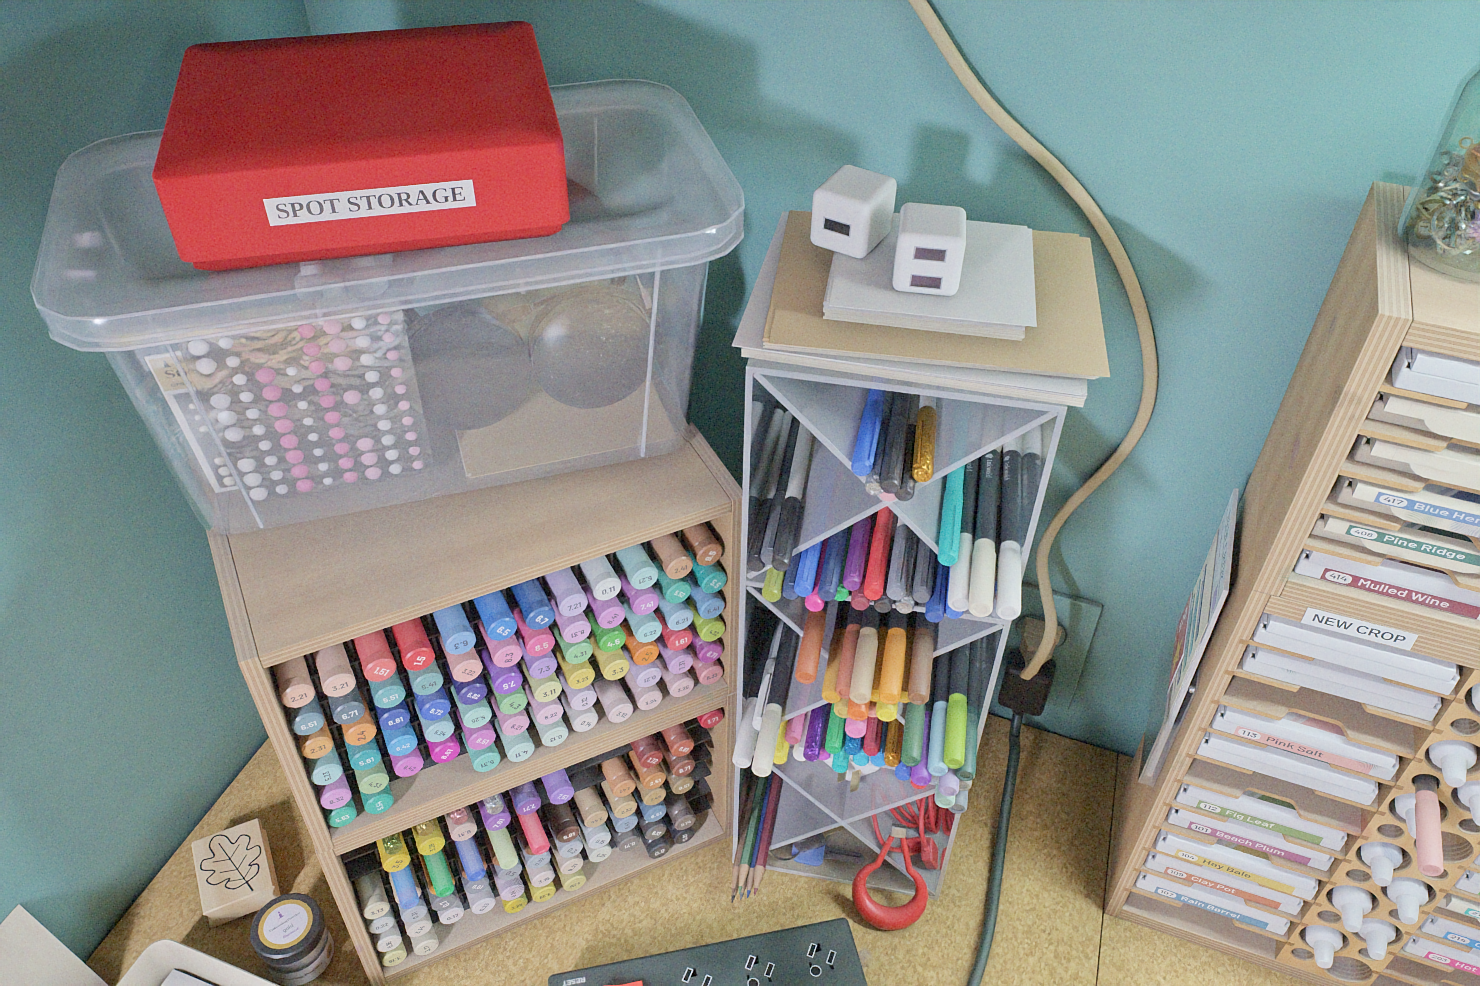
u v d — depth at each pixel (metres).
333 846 0.653
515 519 0.612
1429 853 0.593
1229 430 0.698
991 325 0.533
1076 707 0.895
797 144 0.682
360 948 0.727
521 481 0.633
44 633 0.674
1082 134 0.619
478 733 0.656
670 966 0.742
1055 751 0.906
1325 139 0.577
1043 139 0.628
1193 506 0.741
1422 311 0.480
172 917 0.797
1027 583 0.833
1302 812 0.682
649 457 0.649
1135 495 0.752
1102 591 0.813
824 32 0.634
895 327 0.542
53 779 0.710
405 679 0.648
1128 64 0.588
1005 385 0.525
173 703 0.795
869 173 0.562
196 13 0.664
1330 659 0.599
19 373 0.614
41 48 0.579
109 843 0.771
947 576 0.634
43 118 0.590
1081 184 0.636
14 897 0.704
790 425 0.702
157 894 0.809
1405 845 0.664
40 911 0.727
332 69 0.539
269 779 0.877
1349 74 0.555
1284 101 0.573
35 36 0.574
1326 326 0.580
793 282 0.568
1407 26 0.534
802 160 0.687
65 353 0.639
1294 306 0.636
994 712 0.933
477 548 0.596
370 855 0.728
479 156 0.485
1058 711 0.905
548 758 0.692
